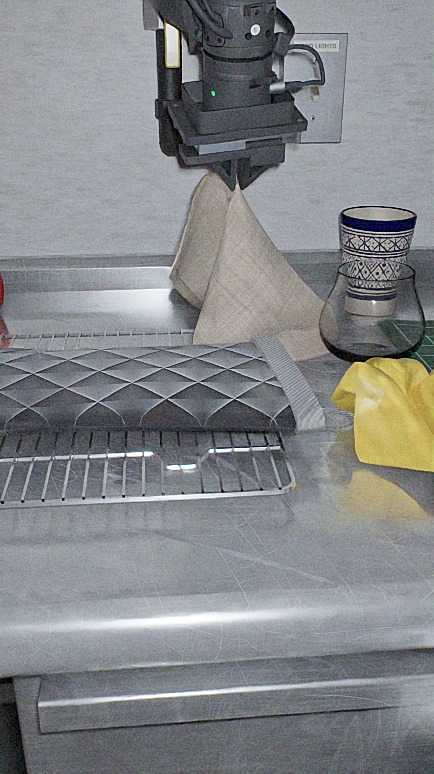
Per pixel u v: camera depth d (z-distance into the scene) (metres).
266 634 0.400
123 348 0.634
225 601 0.404
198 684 0.426
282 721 0.478
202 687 0.424
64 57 0.833
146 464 0.533
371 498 0.493
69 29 0.822
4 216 0.899
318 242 0.948
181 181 0.901
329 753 0.494
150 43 0.835
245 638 0.400
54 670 0.398
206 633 0.397
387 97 0.882
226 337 0.667
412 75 0.874
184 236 0.673
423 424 0.507
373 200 0.932
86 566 0.429
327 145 0.899
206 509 0.482
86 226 0.913
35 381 0.563
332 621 0.403
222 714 0.429
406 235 0.781
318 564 0.430
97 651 0.394
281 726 0.480
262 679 0.430
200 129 0.604
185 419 0.525
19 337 0.728
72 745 0.470
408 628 0.407
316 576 0.421
